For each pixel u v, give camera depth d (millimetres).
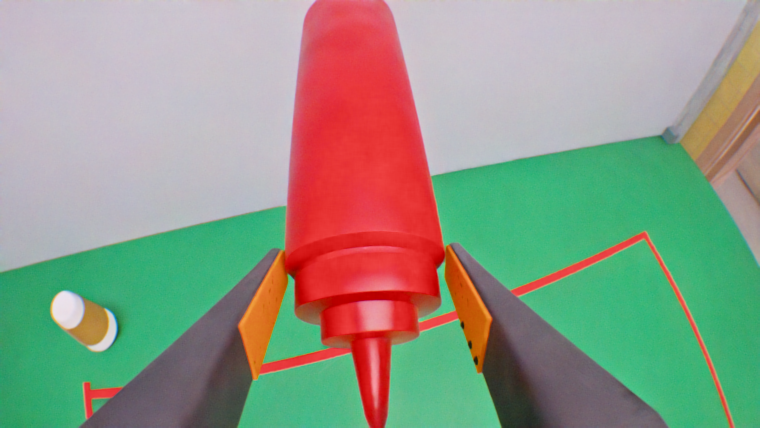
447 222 562
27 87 244
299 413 386
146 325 425
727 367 411
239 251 506
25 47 212
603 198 622
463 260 107
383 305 102
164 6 259
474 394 412
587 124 634
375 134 119
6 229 364
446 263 122
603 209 606
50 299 417
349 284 96
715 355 428
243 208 533
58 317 310
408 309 106
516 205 592
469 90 475
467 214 573
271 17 311
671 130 753
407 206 108
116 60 279
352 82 131
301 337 443
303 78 147
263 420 376
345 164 112
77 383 356
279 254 119
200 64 324
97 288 443
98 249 481
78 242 455
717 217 633
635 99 610
